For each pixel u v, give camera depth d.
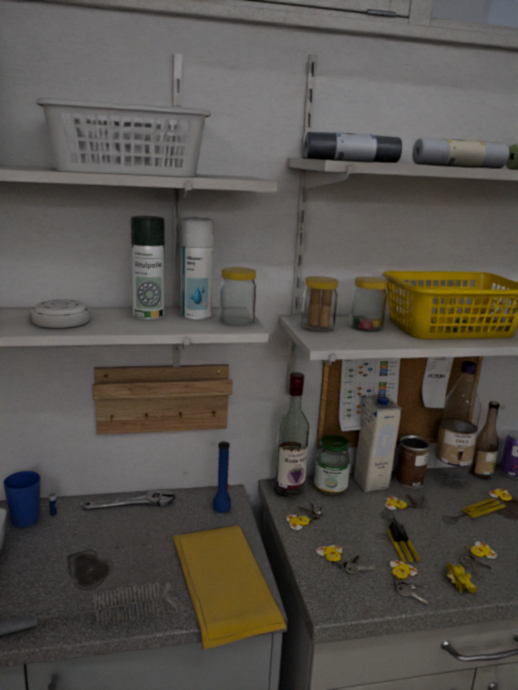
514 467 1.507
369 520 1.313
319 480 1.400
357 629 1.026
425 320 1.172
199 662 1.053
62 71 1.094
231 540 1.229
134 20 1.092
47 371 1.266
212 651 1.051
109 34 1.090
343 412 1.432
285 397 1.405
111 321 1.132
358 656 1.088
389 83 1.224
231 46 1.140
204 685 1.073
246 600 1.066
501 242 1.394
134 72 1.119
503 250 1.402
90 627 0.992
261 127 1.199
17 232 1.166
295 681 1.190
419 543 1.242
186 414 1.349
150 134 1.159
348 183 1.273
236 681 1.086
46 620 0.979
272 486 1.429
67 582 1.092
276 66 1.168
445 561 1.190
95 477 1.368
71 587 1.080
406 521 1.317
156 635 0.985
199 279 1.146
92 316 1.159
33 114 1.106
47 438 1.314
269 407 1.405
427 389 1.466
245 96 1.173
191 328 1.114
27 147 1.122
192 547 1.199
